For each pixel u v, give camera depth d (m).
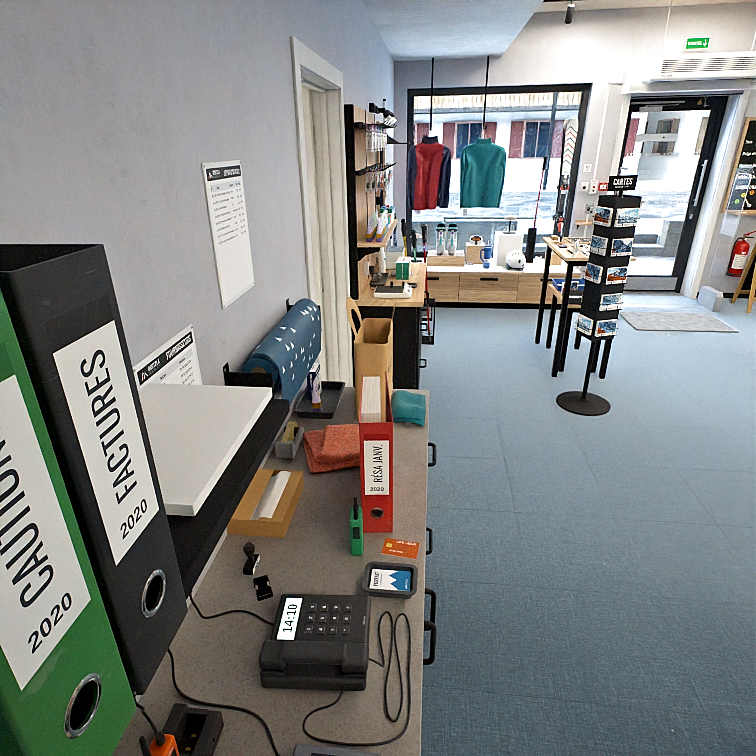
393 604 1.080
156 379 0.916
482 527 2.593
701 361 4.482
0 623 0.248
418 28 4.016
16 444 0.253
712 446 3.246
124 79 0.802
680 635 2.017
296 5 1.746
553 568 2.339
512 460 3.134
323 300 3.004
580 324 3.542
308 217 1.961
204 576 1.159
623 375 4.240
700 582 2.256
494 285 5.834
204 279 1.106
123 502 0.345
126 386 0.344
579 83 5.550
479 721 1.729
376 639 1.005
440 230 5.968
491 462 3.118
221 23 1.152
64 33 0.672
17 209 0.605
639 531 2.552
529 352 4.733
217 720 0.831
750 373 4.239
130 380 0.348
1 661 0.250
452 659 1.936
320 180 2.719
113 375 0.329
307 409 1.874
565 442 3.312
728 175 5.690
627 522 2.613
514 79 5.539
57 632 0.287
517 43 5.402
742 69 4.871
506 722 1.725
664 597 2.185
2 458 0.245
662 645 1.978
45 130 0.644
